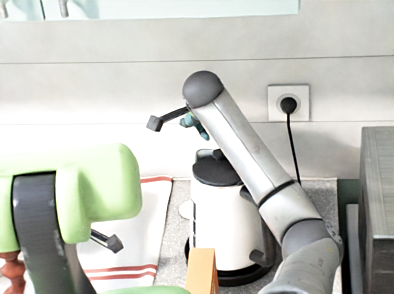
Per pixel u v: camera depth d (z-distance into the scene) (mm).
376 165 1401
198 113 1329
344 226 1806
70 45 1613
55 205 701
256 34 1550
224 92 1332
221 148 1317
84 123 1720
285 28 1536
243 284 1475
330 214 1629
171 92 1648
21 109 1718
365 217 1401
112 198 719
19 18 1253
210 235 1441
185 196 1721
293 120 1643
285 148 1695
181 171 1764
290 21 1526
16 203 700
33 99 1700
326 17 1513
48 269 728
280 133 1675
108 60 1623
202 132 1559
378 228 1262
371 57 1550
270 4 1189
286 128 1666
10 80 1679
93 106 1692
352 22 1513
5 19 1258
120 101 1676
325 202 1662
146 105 1674
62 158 724
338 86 1595
